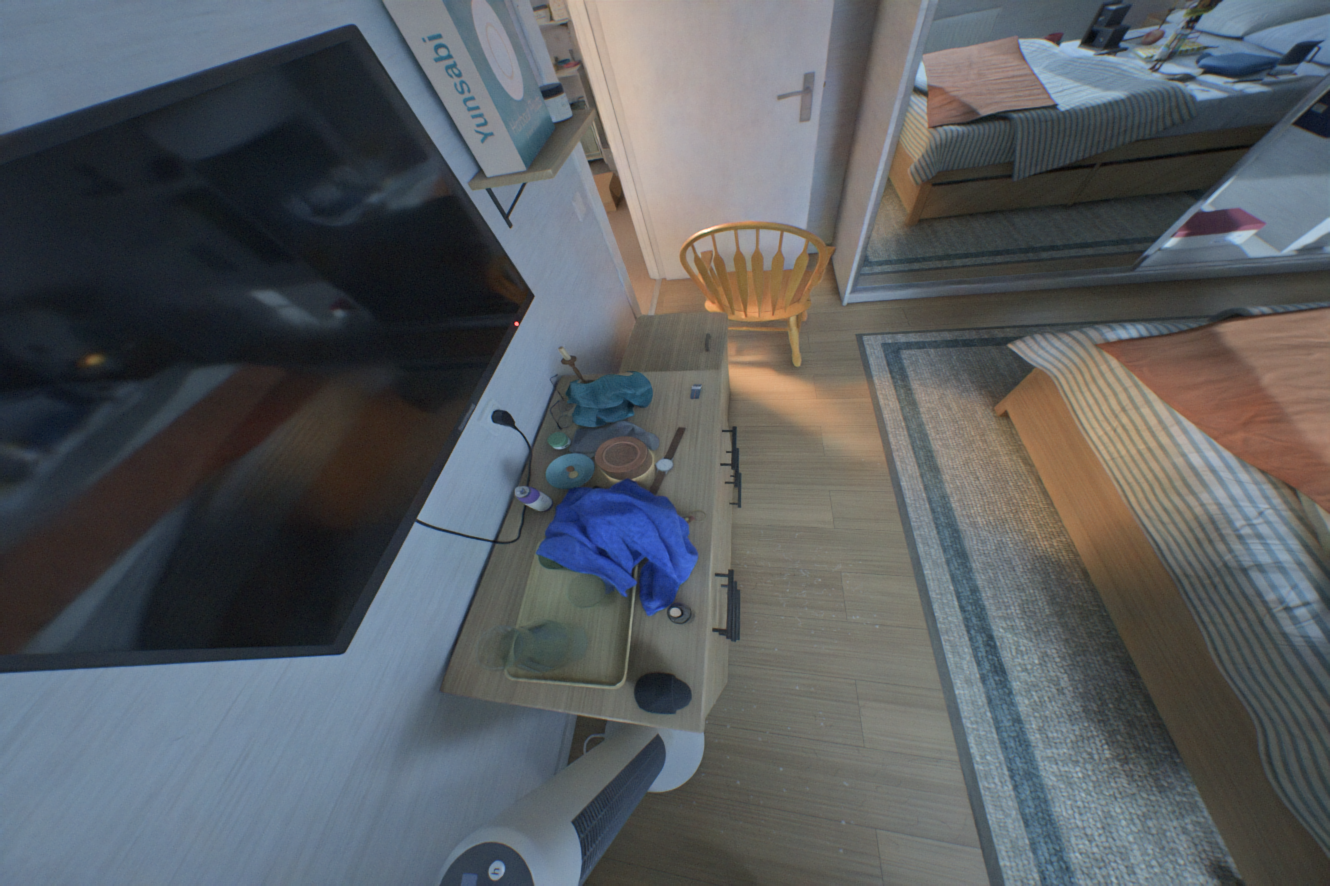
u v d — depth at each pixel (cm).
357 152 43.3
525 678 69.7
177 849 41.3
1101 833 96.0
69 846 34.8
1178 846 92.9
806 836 104.6
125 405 27.1
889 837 101.9
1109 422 112.5
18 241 23.2
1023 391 151.7
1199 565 90.0
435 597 74.8
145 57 39.8
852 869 99.7
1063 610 123.9
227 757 45.2
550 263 118.9
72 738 35.0
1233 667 82.6
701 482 89.7
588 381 115.3
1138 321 185.7
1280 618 75.9
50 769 33.9
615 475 90.7
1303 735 72.7
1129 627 109.7
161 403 28.8
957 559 137.9
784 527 156.0
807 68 166.8
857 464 166.9
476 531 86.0
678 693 62.9
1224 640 84.8
